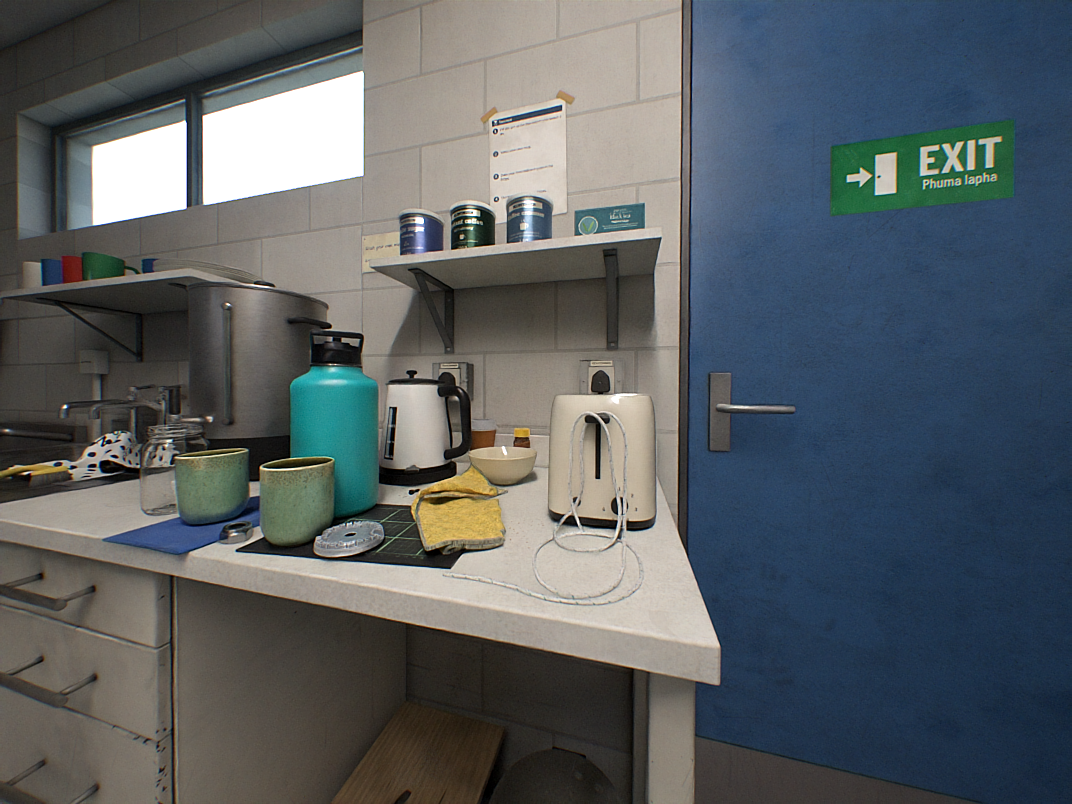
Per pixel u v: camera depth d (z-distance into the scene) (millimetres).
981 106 666
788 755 759
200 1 1194
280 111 1250
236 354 702
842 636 731
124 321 1307
